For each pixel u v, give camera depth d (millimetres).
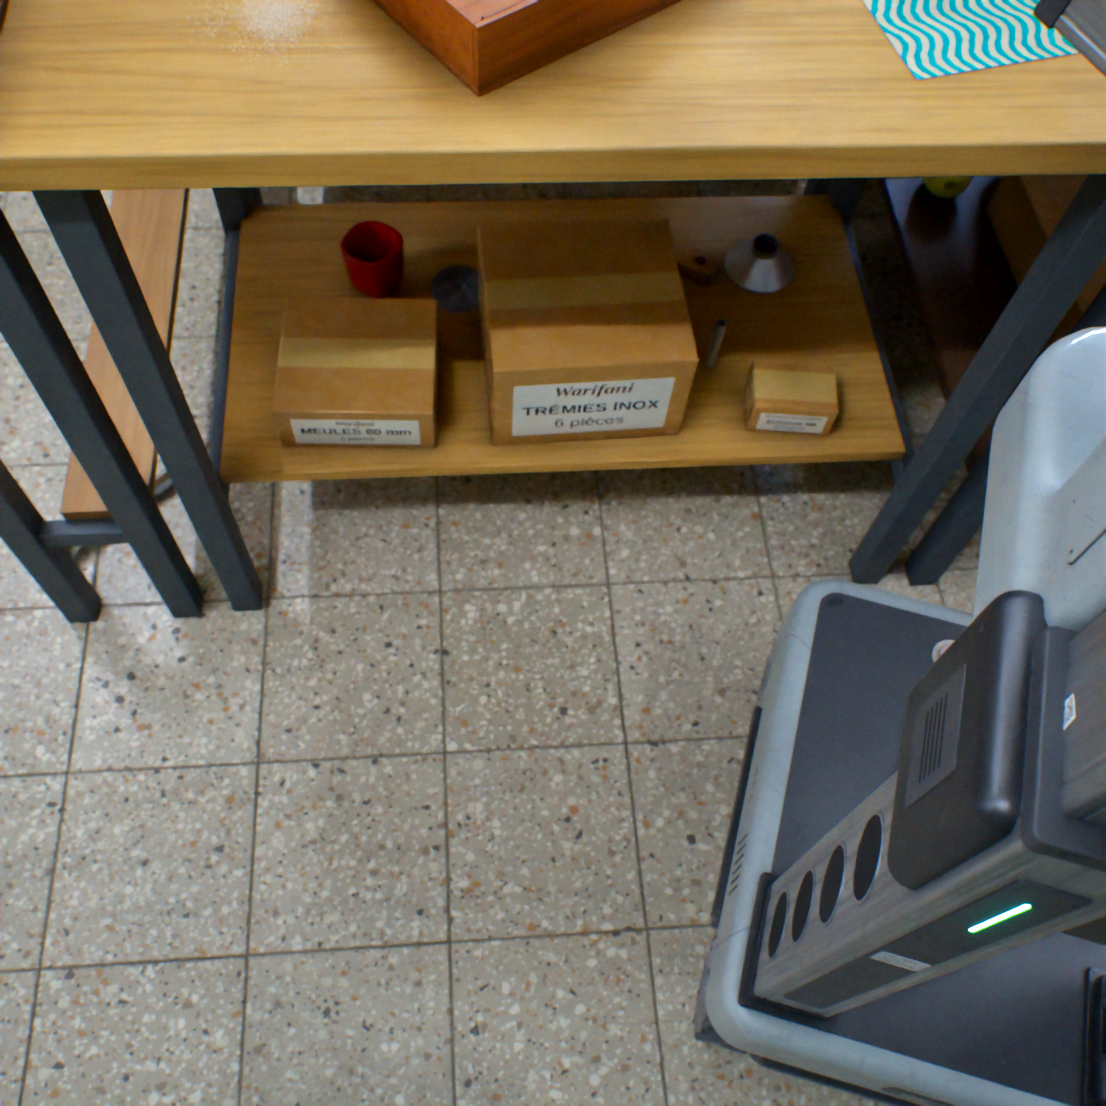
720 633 1601
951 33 933
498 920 1391
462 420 1448
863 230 2012
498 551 1651
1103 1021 1099
